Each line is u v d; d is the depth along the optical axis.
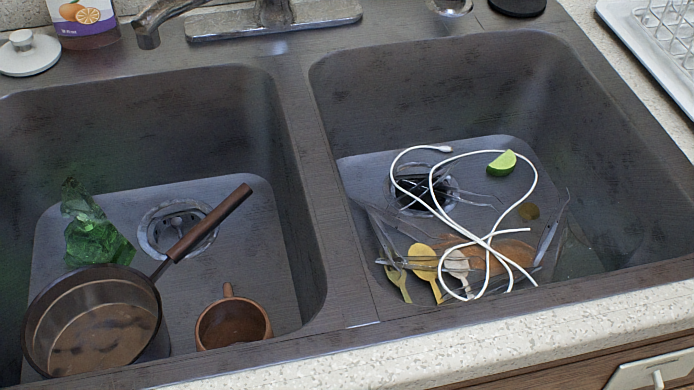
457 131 1.027
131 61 0.854
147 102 0.862
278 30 0.897
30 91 0.813
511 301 0.612
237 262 0.872
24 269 0.838
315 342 0.579
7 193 0.831
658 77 0.823
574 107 0.902
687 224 0.709
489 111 1.013
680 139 0.774
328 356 0.574
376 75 0.918
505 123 1.035
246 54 0.867
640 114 0.799
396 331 0.588
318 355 0.571
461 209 0.943
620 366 0.689
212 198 0.949
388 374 0.564
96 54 0.863
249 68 0.853
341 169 0.992
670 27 0.933
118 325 0.797
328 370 0.565
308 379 0.559
